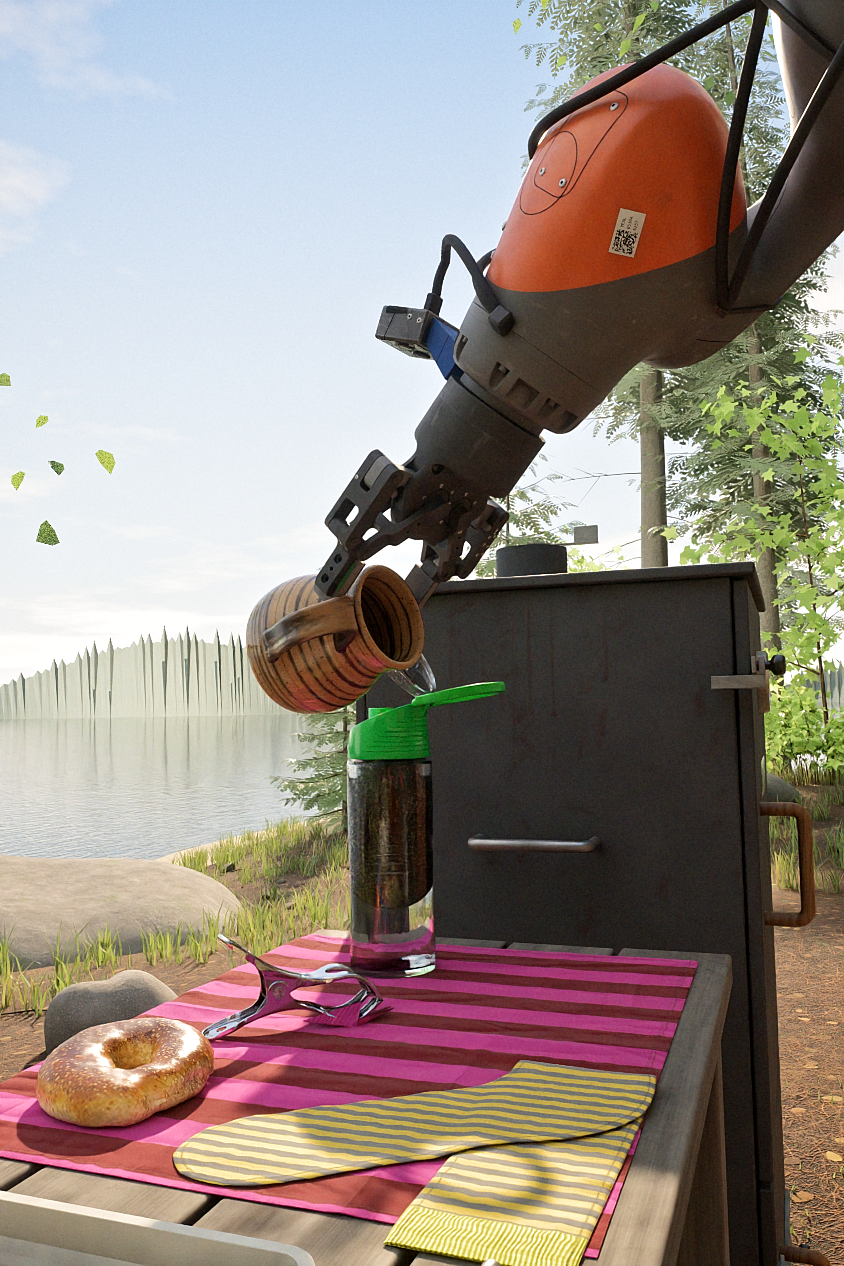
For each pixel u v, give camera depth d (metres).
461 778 1.055
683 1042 0.644
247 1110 0.546
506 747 1.040
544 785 1.024
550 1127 0.507
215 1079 0.593
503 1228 0.414
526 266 0.577
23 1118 0.541
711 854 0.963
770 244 0.600
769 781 7.694
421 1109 0.536
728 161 0.527
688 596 0.986
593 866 1.001
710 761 0.969
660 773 0.985
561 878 1.012
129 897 5.390
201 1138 0.507
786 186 0.585
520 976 0.806
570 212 0.555
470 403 0.615
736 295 0.573
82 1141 0.511
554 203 0.562
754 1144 0.941
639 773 0.992
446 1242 0.405
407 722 0.828
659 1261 0.393
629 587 1.007
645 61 0.522
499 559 1.255
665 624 0.992
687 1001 0.732
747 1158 0.935
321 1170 0.469
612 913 0.992
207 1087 0.581
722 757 0.966
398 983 0.791
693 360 0.634
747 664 0.967
